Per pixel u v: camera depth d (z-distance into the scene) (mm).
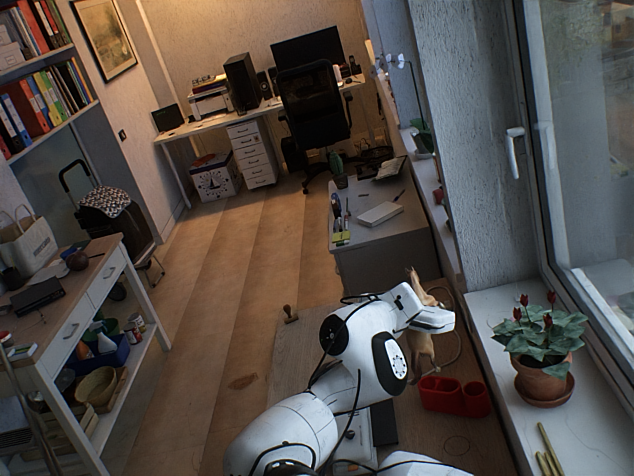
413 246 2457
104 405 2937
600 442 1041
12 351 2397
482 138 1368
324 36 5502
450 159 1391
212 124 5448
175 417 3048
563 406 1133
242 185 6027
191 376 3329
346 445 1455
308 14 5686
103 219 4173
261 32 5767
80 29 4660
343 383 1064
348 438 1459
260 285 4043
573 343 1082
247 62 5475
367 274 2520
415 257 2479
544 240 1390
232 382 3173
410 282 1271
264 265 4294
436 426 1523
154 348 3707
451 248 1769
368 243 2455
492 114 1343
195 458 2743
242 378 3179
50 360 2472
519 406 1164
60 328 2595
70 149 4654
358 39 5776
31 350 2359
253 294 3960
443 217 1960
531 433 1099
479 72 1302
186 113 6136
